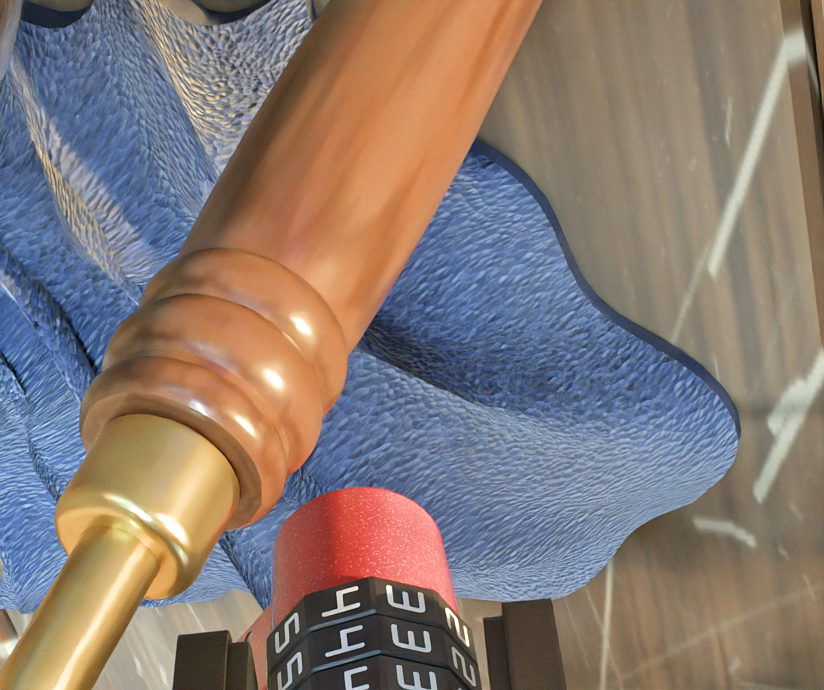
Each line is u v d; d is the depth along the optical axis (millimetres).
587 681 440
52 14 357
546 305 359
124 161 358
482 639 443
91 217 358
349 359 375
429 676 224
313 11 337
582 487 377
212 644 222
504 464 377
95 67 353
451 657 229
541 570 394
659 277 354
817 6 307
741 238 342
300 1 334
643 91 327
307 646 229
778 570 394
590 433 360
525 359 360
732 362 362
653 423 361
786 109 320
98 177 358
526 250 353
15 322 395
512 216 349
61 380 400
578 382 359
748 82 319
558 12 322
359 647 226
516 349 360
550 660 213
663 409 360
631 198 344
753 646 414
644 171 339
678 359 362
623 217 347
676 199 340
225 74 344
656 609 416
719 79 321
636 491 379
